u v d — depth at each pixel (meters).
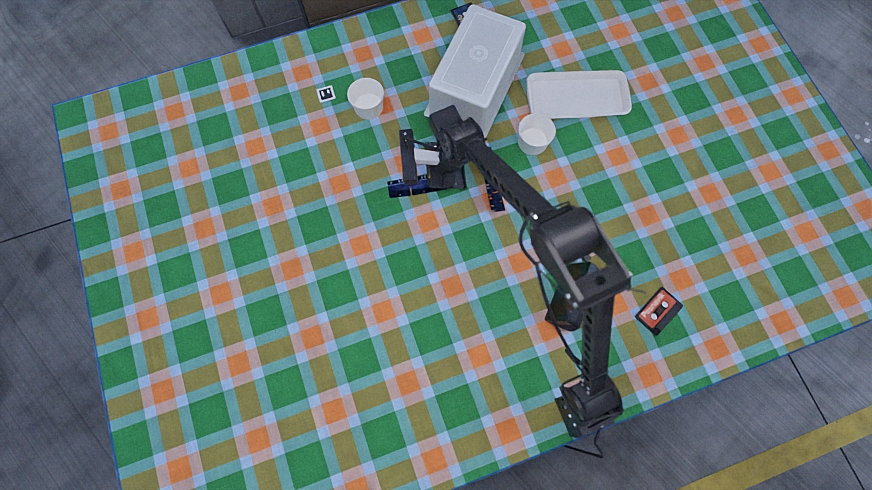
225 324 1.193
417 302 1.210
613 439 1.804
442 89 1.216
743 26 1.438
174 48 2.255
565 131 1.341
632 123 1.348
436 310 1.204
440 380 1.159
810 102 1.369
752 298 1.217
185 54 2.247
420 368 1.166
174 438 1.121
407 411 1.140
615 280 0.722
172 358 1.170
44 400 1.831
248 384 1.154
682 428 1.815
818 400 1.845
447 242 1.252
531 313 1.204
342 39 1.418
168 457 1.110
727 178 1.305
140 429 1.126
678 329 1.195
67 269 1.968
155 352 1.173
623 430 1.812
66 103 1.356
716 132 1.342
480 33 1.261
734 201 1.287
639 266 1.238
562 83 1.380
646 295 1.217
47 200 2.048
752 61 1.405
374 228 1.262
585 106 1.360
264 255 1.240
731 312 1.207
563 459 1.784
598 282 0.747
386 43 1.415
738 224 1.270
